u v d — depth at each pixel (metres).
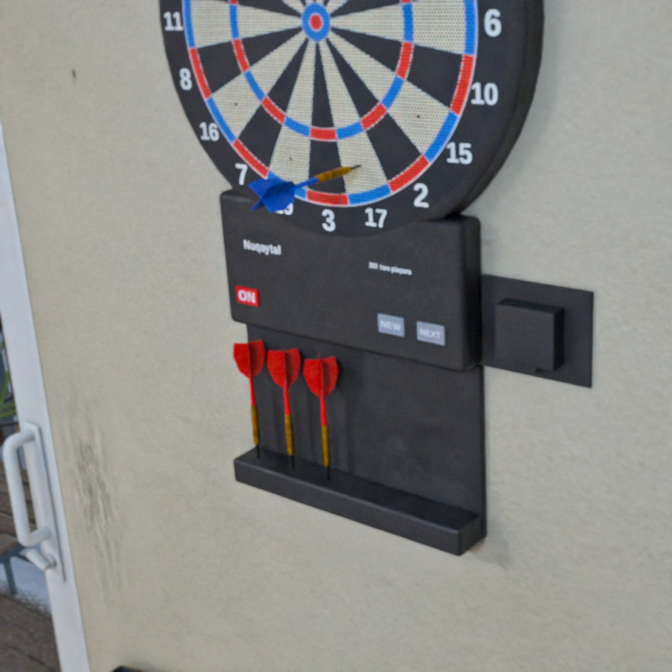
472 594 1.163
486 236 1.018
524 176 0.974
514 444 1.070
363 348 1.107
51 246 1.431
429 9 0.942
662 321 0.935
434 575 1.189
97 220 1.357
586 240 0.956
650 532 1.006
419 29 0.954
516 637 1.144
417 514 1.117
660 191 0.901
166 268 1.305
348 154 1.043
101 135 1.305
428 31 0.949
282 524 1.317
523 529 1.095
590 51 0.902
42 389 1.543
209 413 1.338
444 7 0.933
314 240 1.103
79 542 1.606
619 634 1.062
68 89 1.316
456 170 0.975
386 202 1.033
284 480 1.215
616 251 0.942
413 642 1.240
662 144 0.888
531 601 1.117
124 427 1.453
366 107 1.014
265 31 1.060
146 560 1.515
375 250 1.059
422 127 0.983
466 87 0.943
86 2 1.251
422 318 1.049
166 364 1.360
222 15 1.087
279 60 1.060
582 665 1.101
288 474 1.215
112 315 1.396
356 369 1.157
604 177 0.928
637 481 0.998
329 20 1.010
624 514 1.017
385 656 1.276
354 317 1.101
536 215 0.979
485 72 0.928
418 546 1.190
